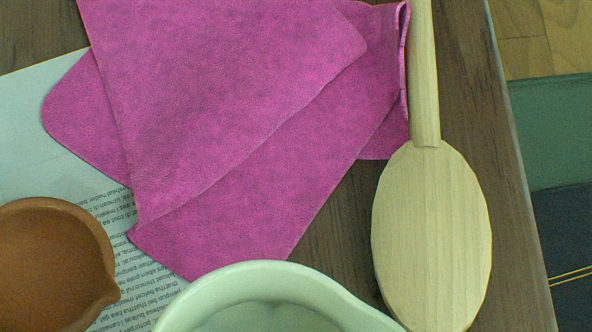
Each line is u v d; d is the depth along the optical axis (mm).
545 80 1064
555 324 664
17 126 714
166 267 677
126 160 701
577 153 1017
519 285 672
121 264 678
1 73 729
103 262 646
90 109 716
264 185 696
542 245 968
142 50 730
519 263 677
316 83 706
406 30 697
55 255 675
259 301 558
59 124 712
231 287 530
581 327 941
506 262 678
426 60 694
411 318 635
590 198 986
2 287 667
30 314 661
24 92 723
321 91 718
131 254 681
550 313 666
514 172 700
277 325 603
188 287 521
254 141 693
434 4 746
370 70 723
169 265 676
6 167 703
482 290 642
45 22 743
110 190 697
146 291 672
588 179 1005
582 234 972
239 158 691
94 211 691
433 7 745
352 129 708
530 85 1064
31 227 674
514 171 700
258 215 688
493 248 681
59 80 726
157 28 736
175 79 721
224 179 697
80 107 716
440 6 745
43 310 662
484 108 717
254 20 727
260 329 604
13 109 718
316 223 688
